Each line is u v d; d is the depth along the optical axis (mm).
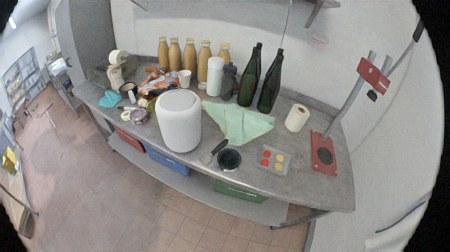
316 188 417
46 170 912
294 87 789
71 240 494
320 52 584
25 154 829
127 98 719
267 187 432
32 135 1170
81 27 668
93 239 643
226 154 489
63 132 1448
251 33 694
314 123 684
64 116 1693
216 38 792
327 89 688
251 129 621
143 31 931
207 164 482
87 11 631
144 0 735
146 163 1175
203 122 633
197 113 420
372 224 275
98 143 1453
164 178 1097
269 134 607
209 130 602
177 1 693
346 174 446
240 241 898
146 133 562
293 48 647
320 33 520
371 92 261
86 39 780
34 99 1997
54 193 771
